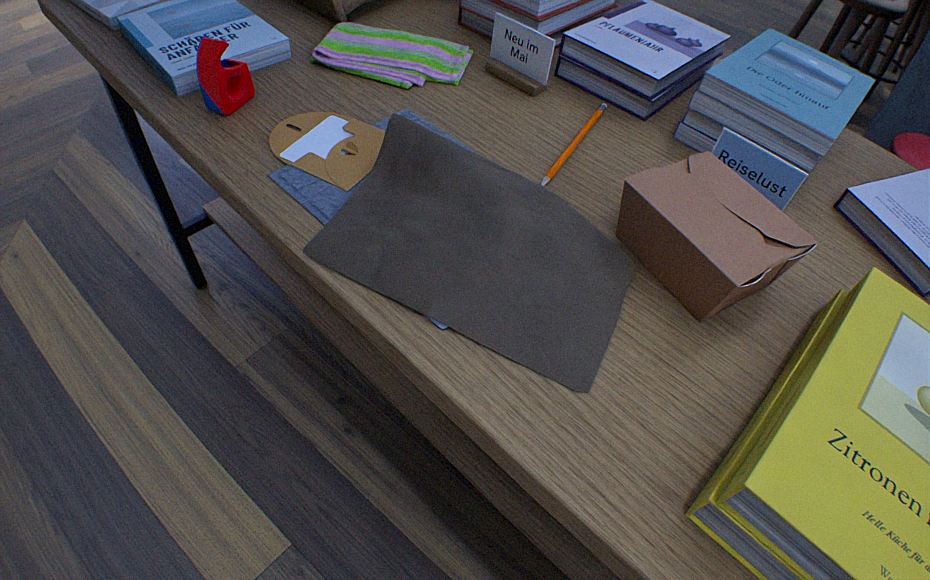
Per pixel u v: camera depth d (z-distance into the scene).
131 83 0.591
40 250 1.387
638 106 0.607
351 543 0.995
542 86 0.622
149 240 1.438
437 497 1.064
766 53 0.570
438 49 0.650
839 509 0.265
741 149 0.487
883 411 0.306
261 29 0.635
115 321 1.264
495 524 1.038
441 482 1.083
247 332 1.275
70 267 1.358
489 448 0.367
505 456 0.354
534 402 0.370
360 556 0.982
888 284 0.377
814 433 0.294
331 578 0.953
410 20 0.731
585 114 0.608
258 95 0.586
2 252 1.372
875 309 0.360
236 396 1.168
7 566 0.891
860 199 0.509
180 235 1.203
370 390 1.203
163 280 1.355
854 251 0.499
